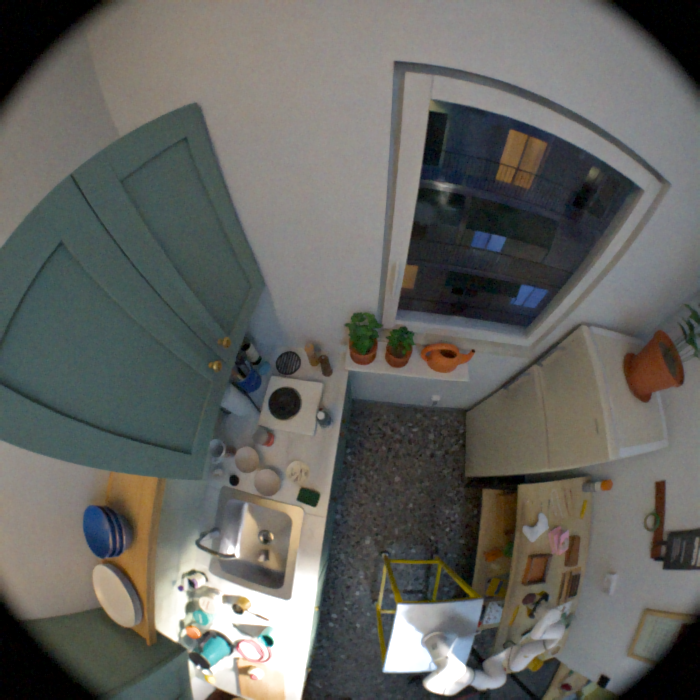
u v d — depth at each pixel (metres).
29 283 0.120
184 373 0.502
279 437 1.109
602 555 0.605
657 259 0.389
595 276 0.579
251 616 0.666
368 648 1.058
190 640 0.505
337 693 0.750
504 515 1.261
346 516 1.659
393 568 1.441
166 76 0.213
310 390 1.155
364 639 1.110
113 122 0.260
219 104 0.318
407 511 1.664
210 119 0.348
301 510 0.946
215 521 0.897
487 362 1.207
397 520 1.633
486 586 1.089
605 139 0.246
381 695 0.728
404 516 1.646
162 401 0.429
